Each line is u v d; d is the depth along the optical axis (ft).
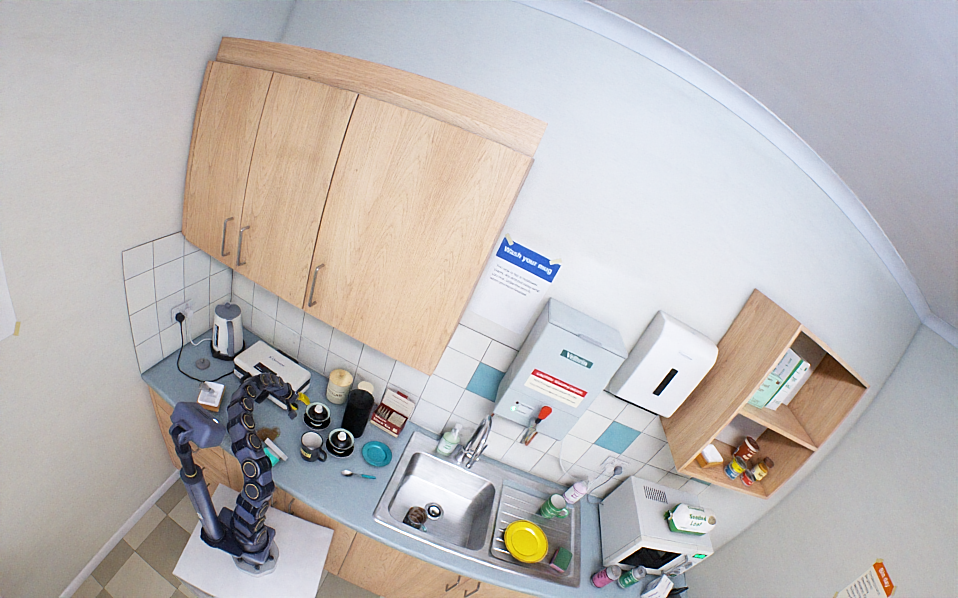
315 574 2.801
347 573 4.174
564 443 4.572
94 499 2.589
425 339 3.142
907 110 0.750
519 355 3.982
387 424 4.582
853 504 2.623
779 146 2.590
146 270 3.048
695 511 3.475
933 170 0.827
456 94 2.400
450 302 2.950
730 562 4.487
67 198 1.716
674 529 3.455
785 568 3.199
